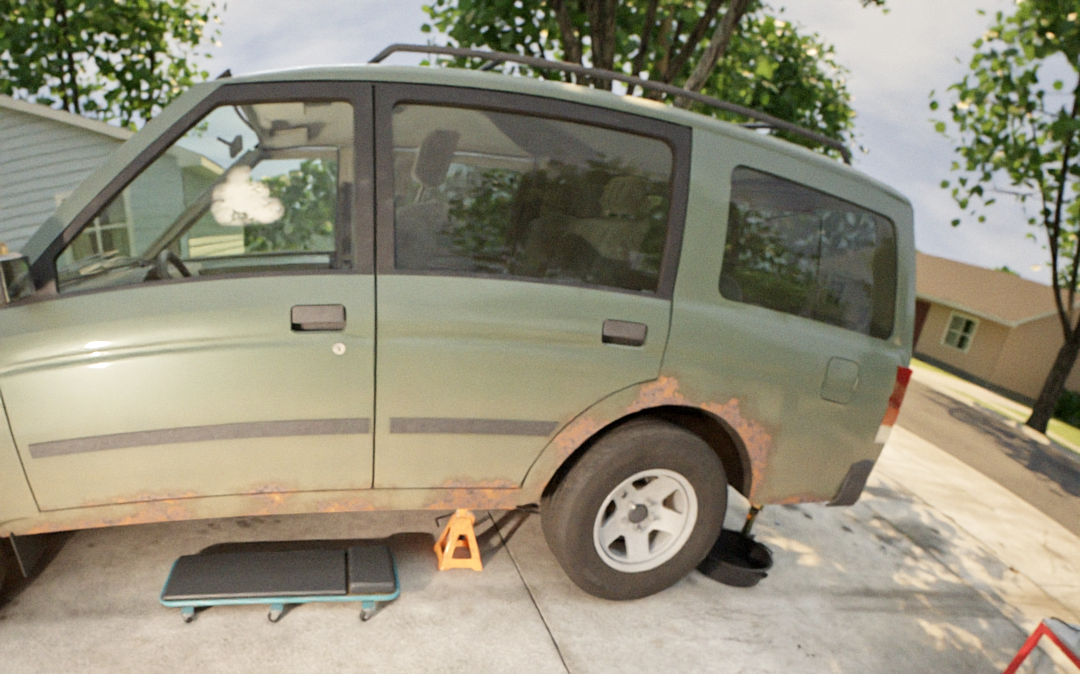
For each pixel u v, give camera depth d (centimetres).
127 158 112.5
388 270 133.6
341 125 189.2
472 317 139.8
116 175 114.1
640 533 200.7
